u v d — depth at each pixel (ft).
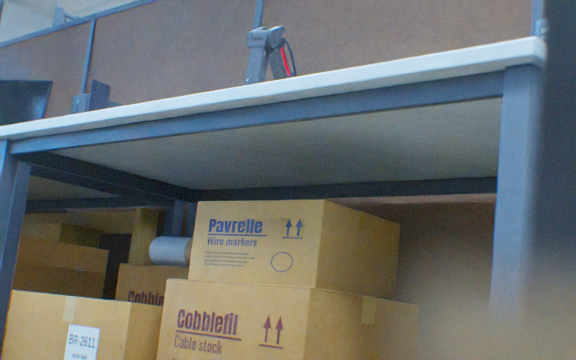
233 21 11.122
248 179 9.099
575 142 1.088
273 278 6.114
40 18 25.869
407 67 4.889
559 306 0.221
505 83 4.528
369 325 6.053
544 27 1.154
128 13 12.926
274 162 7.984
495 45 4.506
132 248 10.256
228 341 6.085
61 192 11.618
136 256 10.214
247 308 6.013
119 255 11.789
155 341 6.987
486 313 0.234
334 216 6.066
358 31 9.536
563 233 1.074
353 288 6.241
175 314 6.586
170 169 9.020
